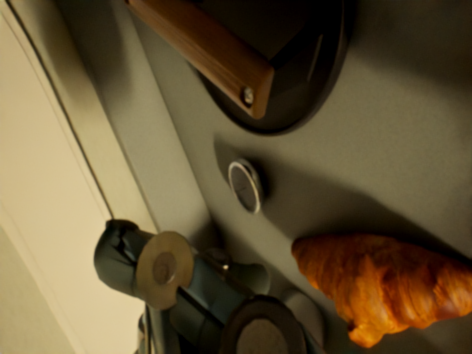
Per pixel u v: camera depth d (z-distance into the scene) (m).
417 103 0.179
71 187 0.295
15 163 0.267
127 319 0.320
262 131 0.267
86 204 0.303
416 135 0.187
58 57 0.324
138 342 0.124
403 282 0.191
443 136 0.176
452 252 0.199
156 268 0.084
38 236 0.273
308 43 0.189
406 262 0.194
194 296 0.081
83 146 0.333
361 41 0.189
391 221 0.222
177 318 0.081
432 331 0.234
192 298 0.080
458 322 0.216
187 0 0.190
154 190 0.364
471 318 0.209
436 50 0.163
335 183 0.245
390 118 0.194
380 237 0.219
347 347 0.316
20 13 0.307
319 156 0.246
